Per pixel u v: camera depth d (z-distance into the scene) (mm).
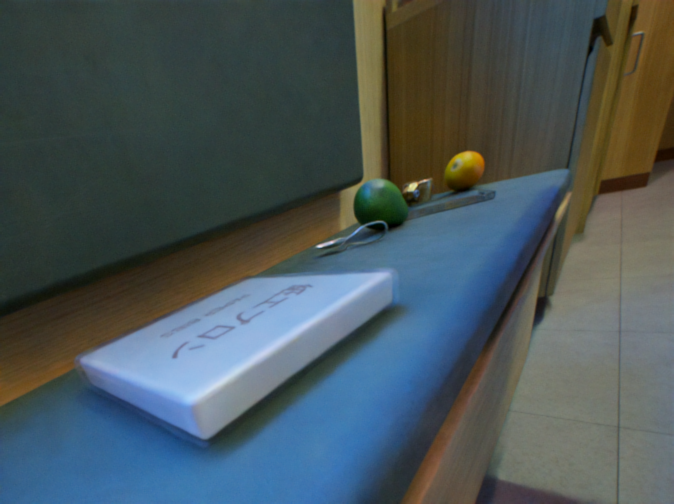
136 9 400
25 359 433
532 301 699
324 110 687
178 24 439
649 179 2227
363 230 598
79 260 399
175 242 489
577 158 854
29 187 352
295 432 163
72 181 380
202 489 146
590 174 1561
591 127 1082
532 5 783
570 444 658
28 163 349
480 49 865
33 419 255
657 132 1971
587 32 756
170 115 451
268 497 133
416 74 961
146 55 417
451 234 416
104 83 388
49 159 361
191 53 459
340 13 674
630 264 1249
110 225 418
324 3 635
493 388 479
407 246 420
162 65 433
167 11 426
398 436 151
